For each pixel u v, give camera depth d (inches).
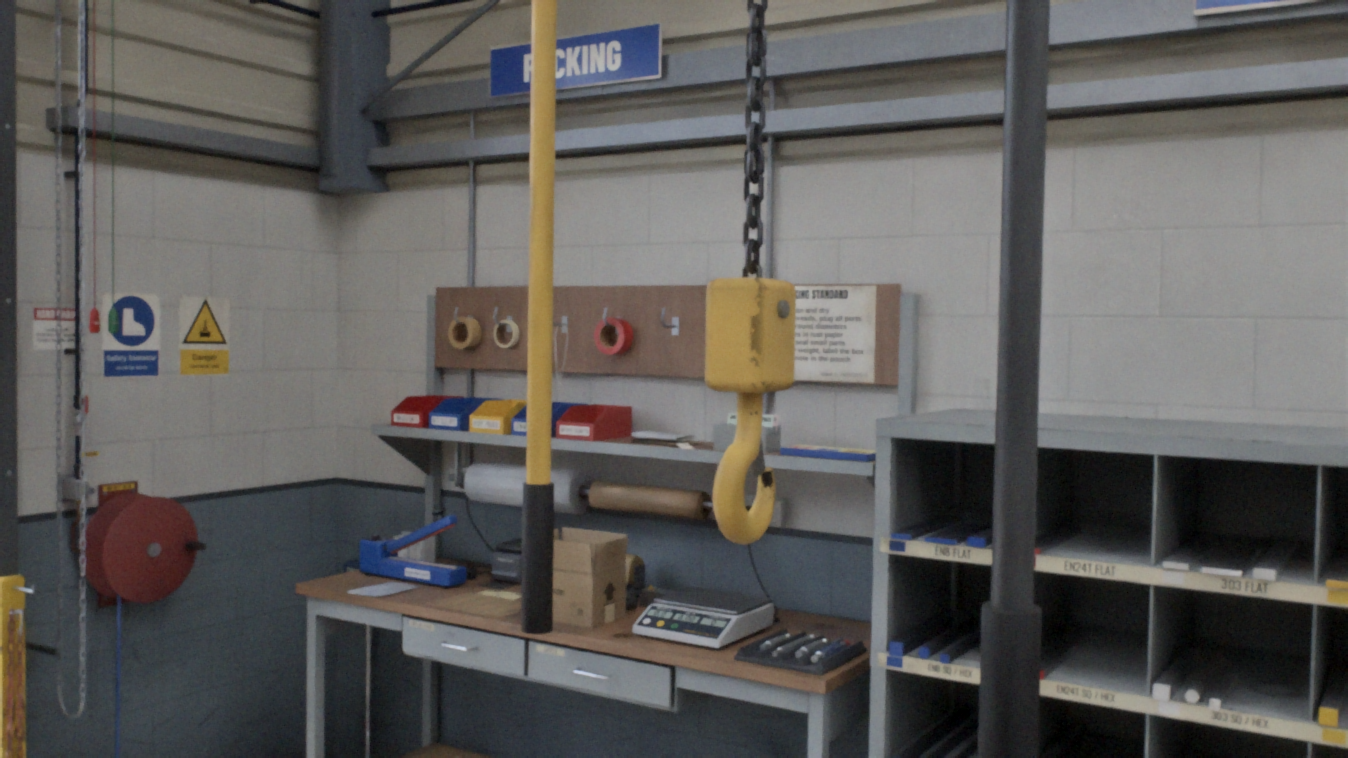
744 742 148.93
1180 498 111.67
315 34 181.57
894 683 118.82
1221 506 119.03
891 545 114.31
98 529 150.50
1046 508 118.26
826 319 139.71
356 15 173.94
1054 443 105.98
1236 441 98.18
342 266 184.73
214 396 167.39
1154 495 101.80
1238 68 114.50
